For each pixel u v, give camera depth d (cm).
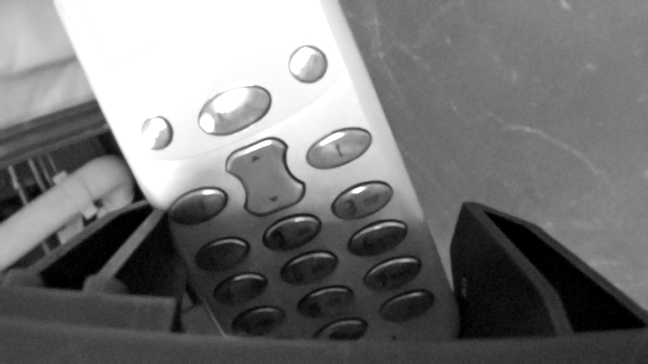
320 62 7.9
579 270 7.9
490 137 28.6
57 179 126.1
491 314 8.0
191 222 8.8
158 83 8.2
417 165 33.7
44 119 32.1
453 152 31.0
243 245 8.9
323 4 7.8
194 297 165.7
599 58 22.1
